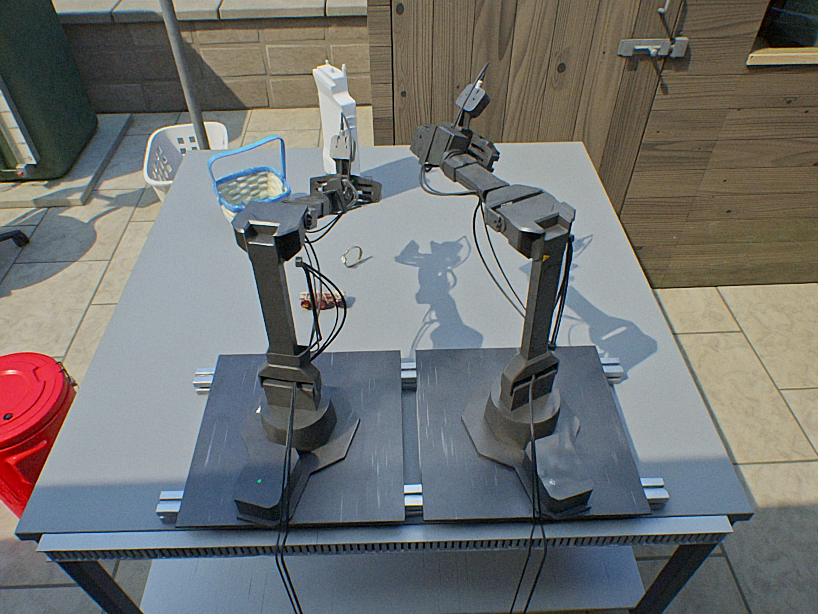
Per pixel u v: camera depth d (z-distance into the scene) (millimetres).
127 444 1160
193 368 1294
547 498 977
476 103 1079
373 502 1019
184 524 994
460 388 1190
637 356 1305
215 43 3615
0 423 1604
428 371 1221
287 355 972
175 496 1037
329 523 995
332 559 1579
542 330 954
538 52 1898
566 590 1516
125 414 1210
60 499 1078
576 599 1501
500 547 1047
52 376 1729
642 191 2282
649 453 1134
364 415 1146
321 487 1040
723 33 1879
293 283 1486
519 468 1052
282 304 898
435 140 1024
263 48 3650
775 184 2284
